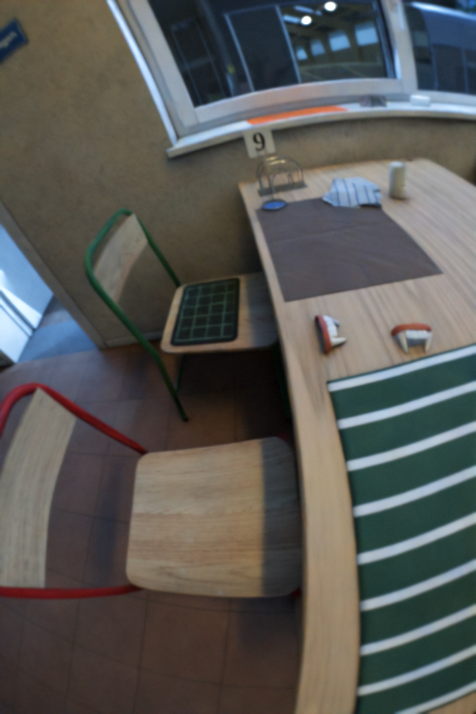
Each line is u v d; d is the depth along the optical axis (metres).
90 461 1.193
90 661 0.524
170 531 0.496
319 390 0.307
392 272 0.371
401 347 0.290
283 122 0.685
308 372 0.329
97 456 1.200
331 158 0.762
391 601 0.120
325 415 0.283
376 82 0.597
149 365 1.477
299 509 0.438
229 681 0.397
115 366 1.568
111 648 0.563
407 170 0.574
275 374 1.162
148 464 0.627
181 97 0.806
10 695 0.355
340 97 0.706
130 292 1.353
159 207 1.006
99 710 0.344
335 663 0.099
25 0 0.386
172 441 1.129
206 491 0.535
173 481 0.576
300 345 0.360
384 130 0.628
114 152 0.849
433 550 0.132
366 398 0.270
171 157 0.829
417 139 0.603
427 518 0.156
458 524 0.132
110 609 0.687
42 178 0.926
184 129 0.920
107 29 0.512
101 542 0.901
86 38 0.531
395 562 0.145
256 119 0.790
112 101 0.707
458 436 0.186
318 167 0.752
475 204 0.377
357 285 0.385
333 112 0.622
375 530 0.176
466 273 0.299
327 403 0.291
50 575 0.831
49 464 0.434
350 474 0.225
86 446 1.260
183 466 0.594
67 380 1.641
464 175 0.617
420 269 0.348
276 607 0.555
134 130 0.785
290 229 0.554
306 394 0.311
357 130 0.661
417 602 0.105
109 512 0.988
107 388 1.475
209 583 0.394
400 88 0.576
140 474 0.615
